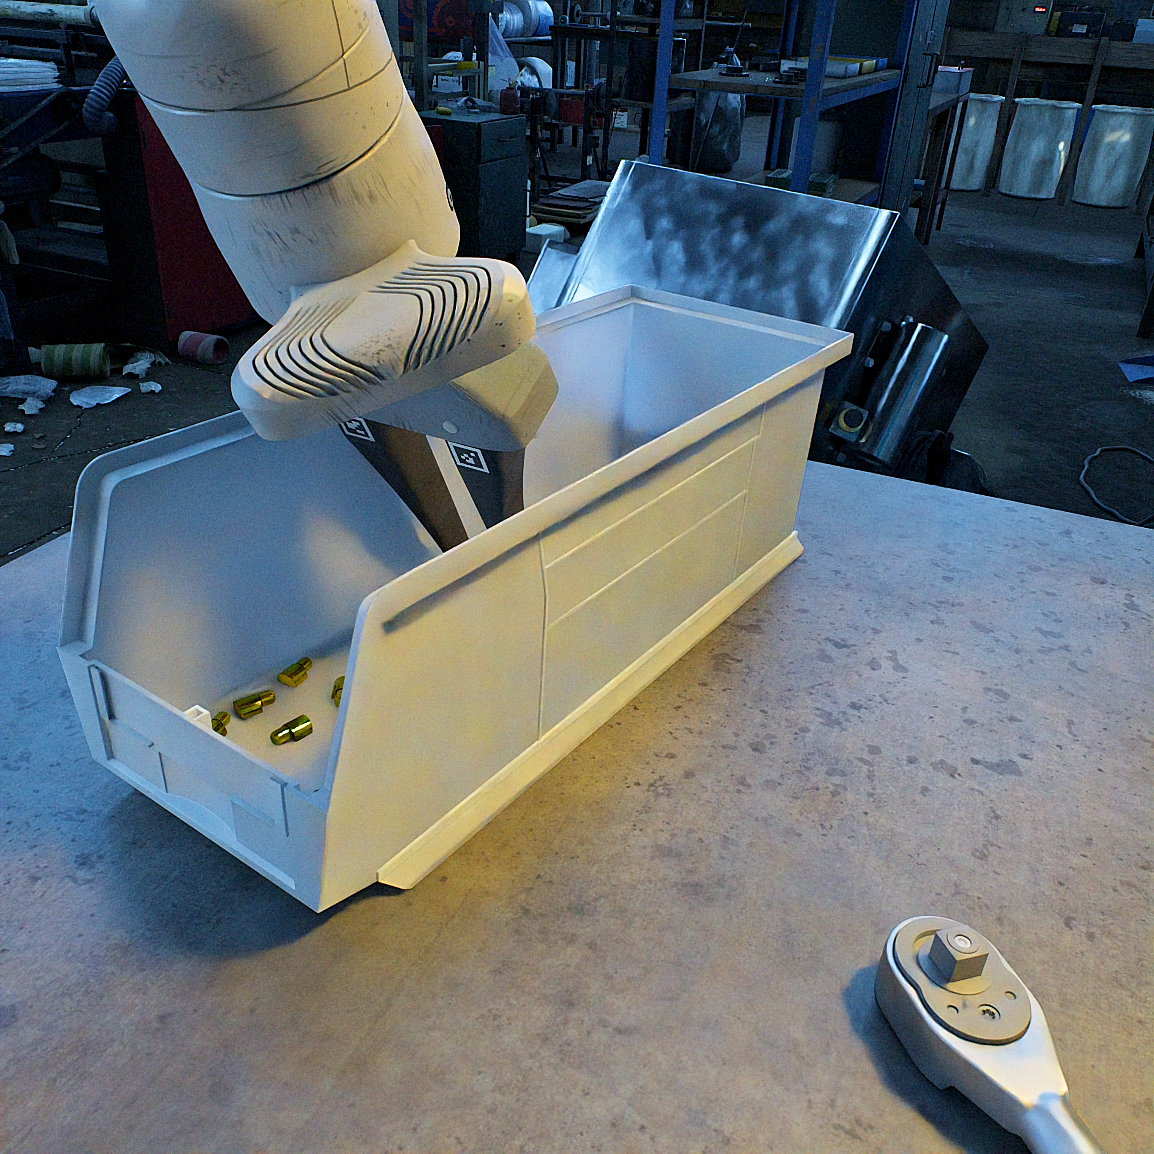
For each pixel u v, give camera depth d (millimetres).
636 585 451
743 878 379
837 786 426
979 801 423
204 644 421
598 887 372
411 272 311
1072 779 438
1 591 523
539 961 343
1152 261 4321
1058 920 370
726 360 585
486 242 4442
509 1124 293
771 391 482
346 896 347
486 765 395
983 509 669
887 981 325
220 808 362
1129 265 5407
